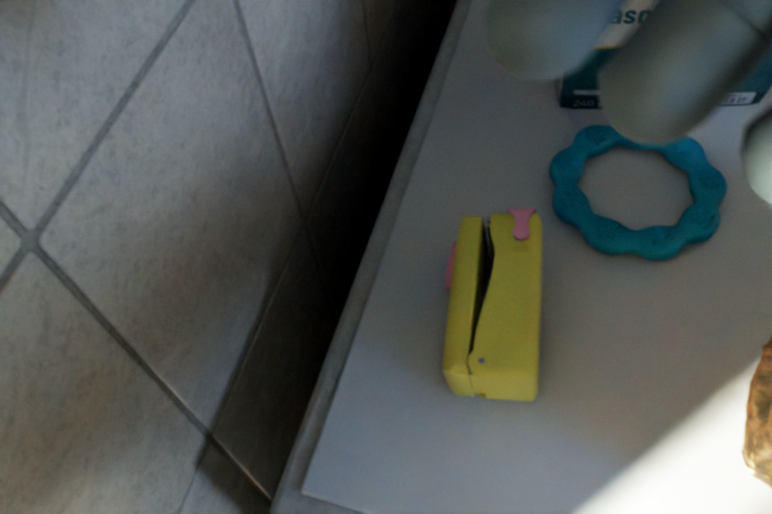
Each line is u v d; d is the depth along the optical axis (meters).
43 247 0.230
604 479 0.330
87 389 0.269
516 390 0.337
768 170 0.084
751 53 0.085
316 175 0.472
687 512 0.319
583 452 0.338
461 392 0.350
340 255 0.568
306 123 0.435
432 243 0.410
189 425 0.362
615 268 0.391
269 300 0.436
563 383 0.357
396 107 0.649
